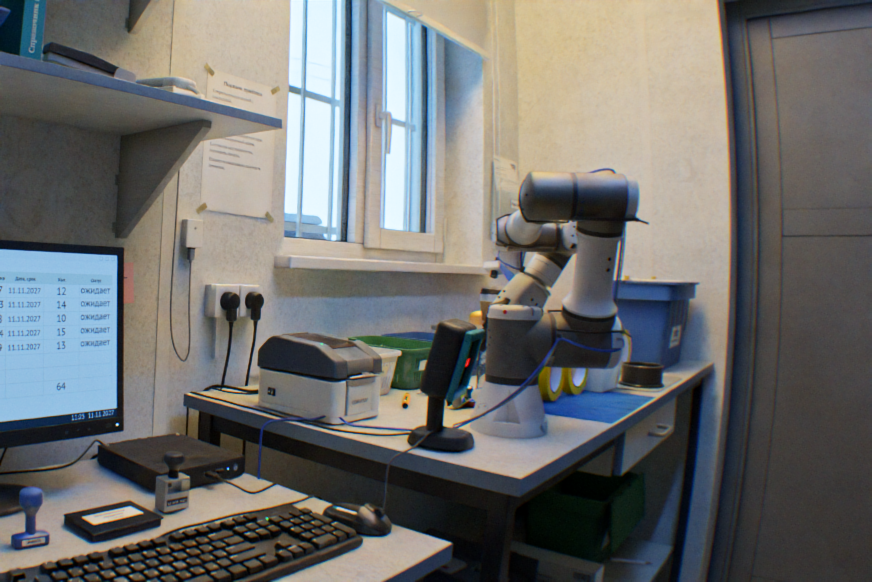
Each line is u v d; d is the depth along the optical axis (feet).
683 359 6.225
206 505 3.148
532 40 7.836
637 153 6.801
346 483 5.579
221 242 4.668
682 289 5.476
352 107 6.601
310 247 6.032
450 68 7.653
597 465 3.841
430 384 3.092
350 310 5.611
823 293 5.671
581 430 3.385
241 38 4.827
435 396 3.080
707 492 5.869
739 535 6.010
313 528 2.711
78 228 3.935
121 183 4.087
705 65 6.243
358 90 6.561
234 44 4.780
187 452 3.650
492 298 5.975
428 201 7.413
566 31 7.497
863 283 5.355
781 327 5.984
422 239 7.149
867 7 5.352
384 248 6.676
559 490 6.675
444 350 3.068
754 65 6.335
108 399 3.300
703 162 6.239
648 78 6.729
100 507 2.918
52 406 3.077
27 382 2.999
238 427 4.020
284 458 5.065
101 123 3.773
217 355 4.580
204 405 4.121
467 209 7.382
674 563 5.854
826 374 5.562
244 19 4.851
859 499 5.102
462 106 7.508
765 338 6.101
